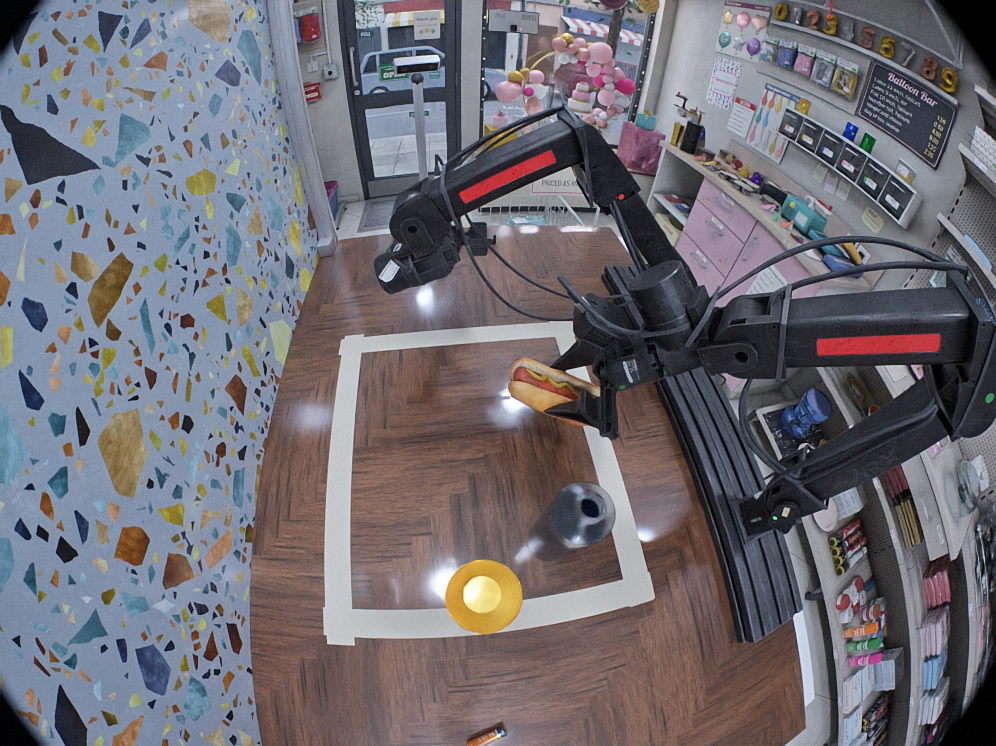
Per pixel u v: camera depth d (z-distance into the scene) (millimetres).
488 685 309
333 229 800
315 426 515
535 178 362
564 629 354
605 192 364
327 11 1361
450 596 285
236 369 425
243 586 338
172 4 112
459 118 2321
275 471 463
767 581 334
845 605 710
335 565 390
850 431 232
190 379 318
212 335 368
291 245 623
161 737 84
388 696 291
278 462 472
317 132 2165
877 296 155
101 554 137
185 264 303
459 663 326
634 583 387
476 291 718
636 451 509
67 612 73
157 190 230
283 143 531
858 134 723
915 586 419
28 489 77
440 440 513
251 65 341
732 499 415
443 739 259
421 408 545
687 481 476
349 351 610
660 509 451
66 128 76
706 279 1614
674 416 530
